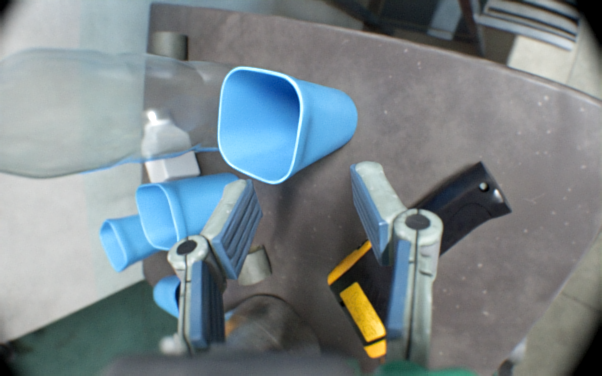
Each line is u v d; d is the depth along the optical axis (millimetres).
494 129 185
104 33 368
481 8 671
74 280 480
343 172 257
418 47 201
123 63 407
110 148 446
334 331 304
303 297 319
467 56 185
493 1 461
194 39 329
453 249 217
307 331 309
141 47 418
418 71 204
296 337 296
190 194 267
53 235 421
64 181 406
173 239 291
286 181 297
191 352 76
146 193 288
